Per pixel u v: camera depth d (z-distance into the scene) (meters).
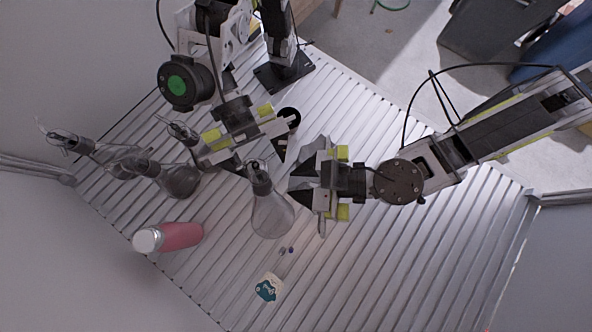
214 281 0.635
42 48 0.504
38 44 0.495
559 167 1.673
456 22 1.731
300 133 0.767
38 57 0.508
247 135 0.333
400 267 0.656
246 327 0.616
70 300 0.388
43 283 0.382
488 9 1.544
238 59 0.845
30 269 0.388
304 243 0.669
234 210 0.691
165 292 0.573
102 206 0.685
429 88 1.838
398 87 1.834
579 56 1.447
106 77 0.649
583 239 0.556
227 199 0.699
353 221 0.690
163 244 0.484
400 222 0.692
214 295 0.625
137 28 0.639
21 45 0.475
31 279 0.374
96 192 0.696
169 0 0.665
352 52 1.920
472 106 1.800
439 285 0.645
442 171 0.315
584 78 0.323
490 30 1.636
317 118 0.797
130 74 0.701
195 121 0.770
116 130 0.754
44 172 0.644
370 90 0.820
